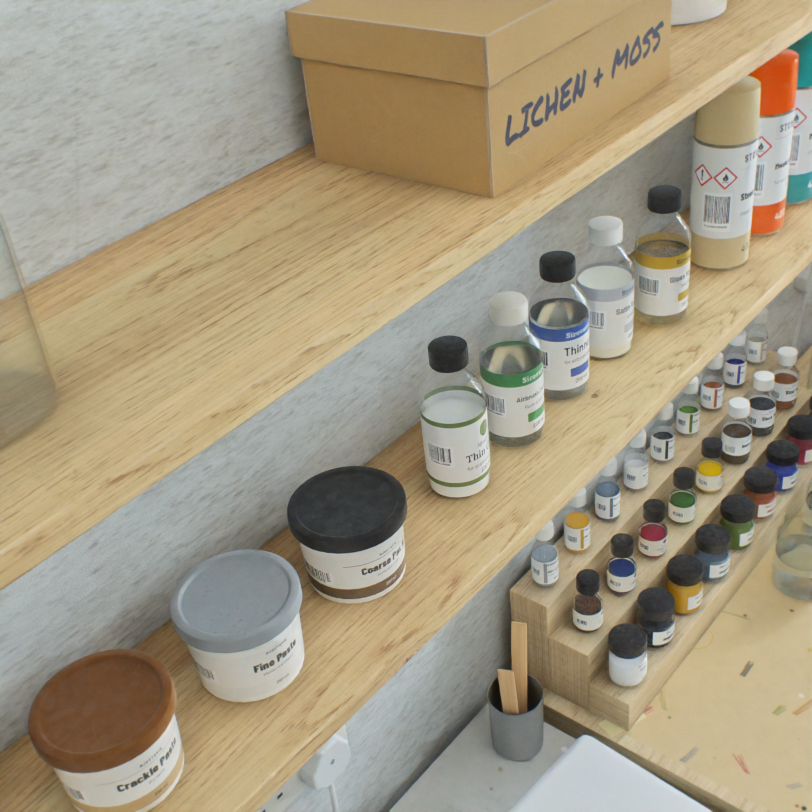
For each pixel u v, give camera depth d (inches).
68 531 19.16
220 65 28.65
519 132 27.68
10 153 24.82
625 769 42.20
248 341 23.01
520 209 27.18
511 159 27.74
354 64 27.92
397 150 28.75
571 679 49.36
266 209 28.34
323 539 31.55
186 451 20.80
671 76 33.60
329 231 26.94
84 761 25.94
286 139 31.27
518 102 27.25
